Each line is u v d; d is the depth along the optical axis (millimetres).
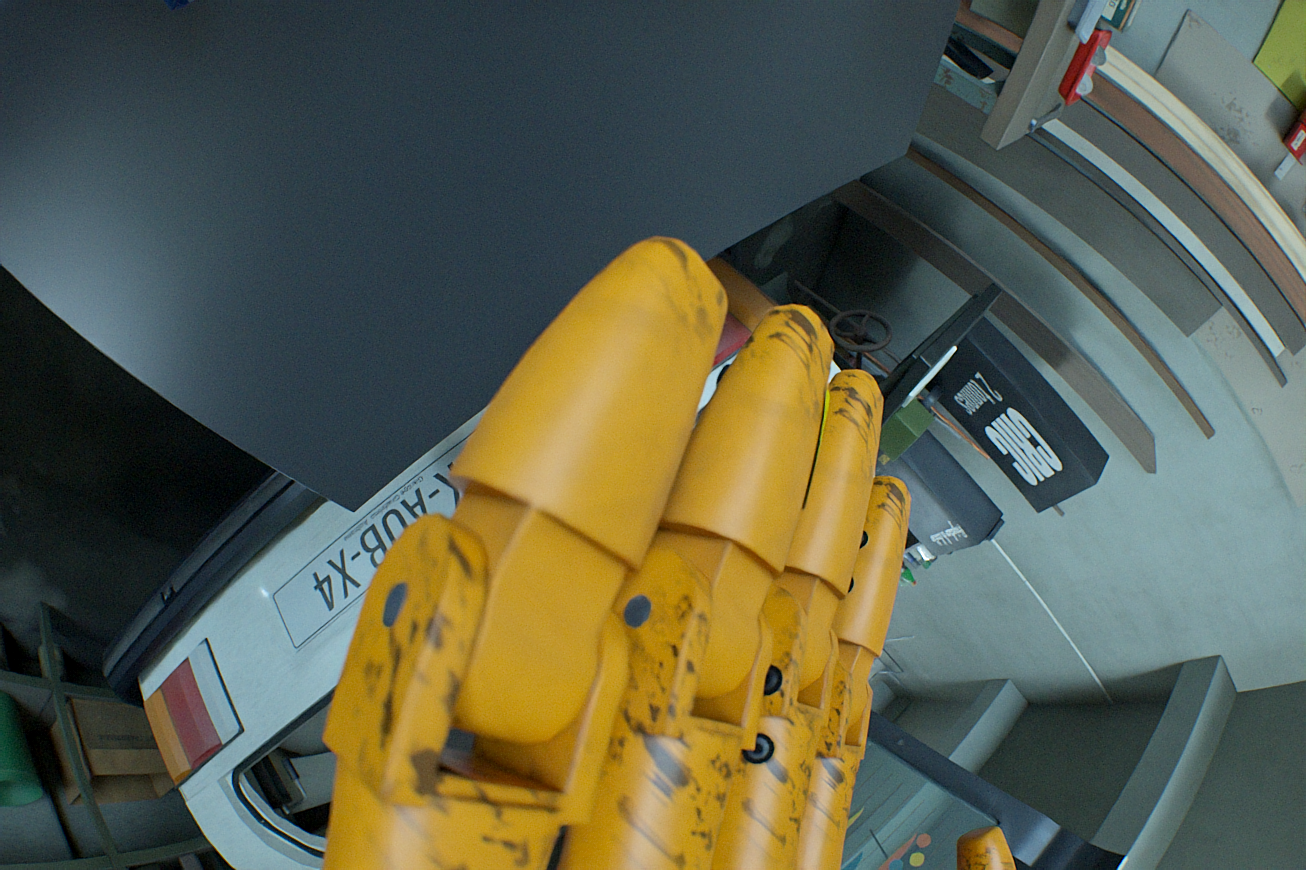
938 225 1881
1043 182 1159
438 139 192
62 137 51
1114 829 1215
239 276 165
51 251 73
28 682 374
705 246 426
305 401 251
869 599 69
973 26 838
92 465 581
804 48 279
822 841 53
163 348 152
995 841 61
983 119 1141
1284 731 702
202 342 169
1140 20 540
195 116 97
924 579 3802
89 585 686
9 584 418
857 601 69
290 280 190
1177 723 1341
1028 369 1313
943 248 1775
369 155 173
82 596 673
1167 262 973
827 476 61
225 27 78
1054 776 2267
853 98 366
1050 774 2322
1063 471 1277
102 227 91
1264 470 922
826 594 59
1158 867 920
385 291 241
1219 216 725
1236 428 1012
